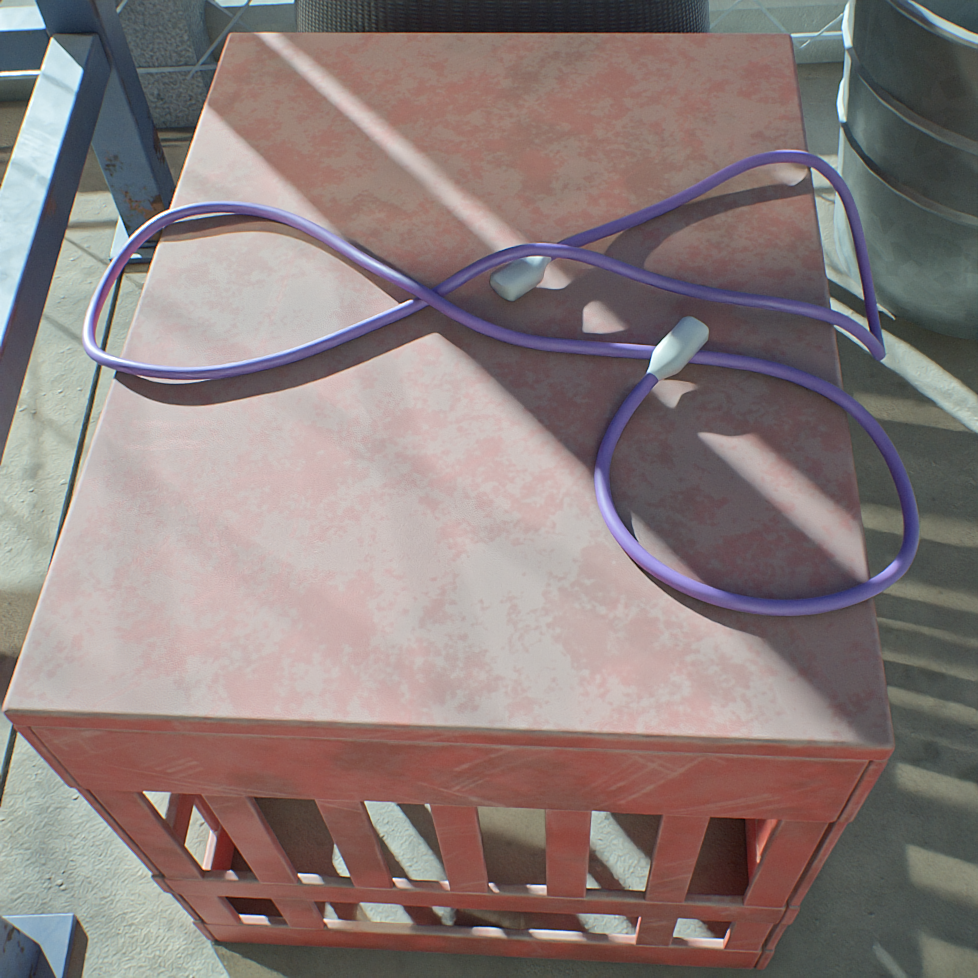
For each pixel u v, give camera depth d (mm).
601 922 628
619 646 400
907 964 610
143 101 871
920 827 652
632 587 413
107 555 429
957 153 726
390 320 489
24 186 697
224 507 440
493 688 392
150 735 401
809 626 401
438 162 553
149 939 631
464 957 620
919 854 643
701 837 454
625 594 411
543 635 403
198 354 486
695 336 460
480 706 388
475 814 448
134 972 622
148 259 940
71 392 865
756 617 404
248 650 404
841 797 410
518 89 584
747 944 574
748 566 416
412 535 429
